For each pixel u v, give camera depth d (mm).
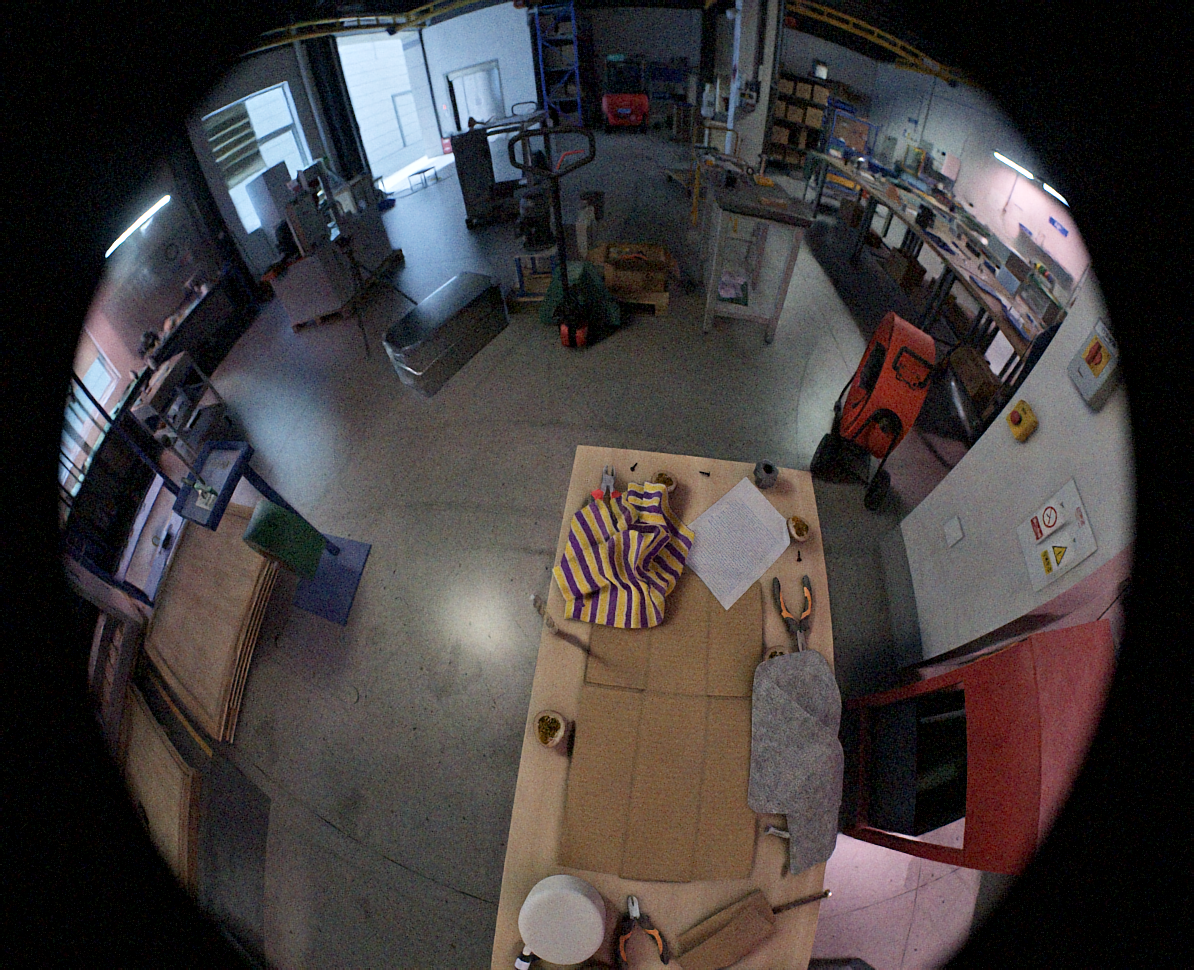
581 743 463
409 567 1541
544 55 5816
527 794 433
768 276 2682
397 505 1709
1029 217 2281
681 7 5358
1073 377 343
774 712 447
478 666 1325
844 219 3266
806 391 1963
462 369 2188
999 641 792
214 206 2357
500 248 3141
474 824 1027
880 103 5501
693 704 480
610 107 6318
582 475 690
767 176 4816
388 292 2950
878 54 4379
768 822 388
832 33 4541
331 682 1274
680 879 356
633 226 3239
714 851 372
